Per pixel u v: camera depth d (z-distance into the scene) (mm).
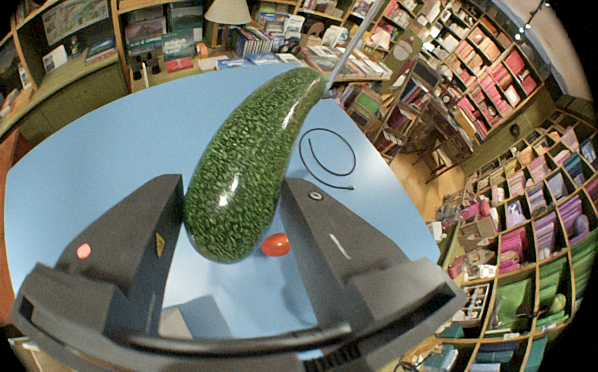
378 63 1859
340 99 1579
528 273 489
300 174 538
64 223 255
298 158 561
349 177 594
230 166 82
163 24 839
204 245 79
